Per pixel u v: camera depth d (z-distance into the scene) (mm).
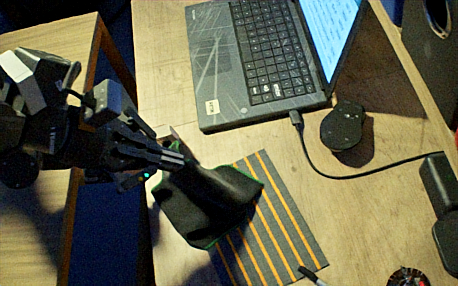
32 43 1038
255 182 785
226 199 731
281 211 755
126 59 2052
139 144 646
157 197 801
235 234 750
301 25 930
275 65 889
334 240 715
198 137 859
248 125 852
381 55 876
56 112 558
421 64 279
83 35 1012
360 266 687
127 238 1332
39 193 820
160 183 817
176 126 883
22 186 647
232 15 980
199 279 725
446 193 453
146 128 666
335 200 748
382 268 678
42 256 755
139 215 1365
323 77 832
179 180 744
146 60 984
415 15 265
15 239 781
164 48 991
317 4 830
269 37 927
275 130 836
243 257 728
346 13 713
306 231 730
